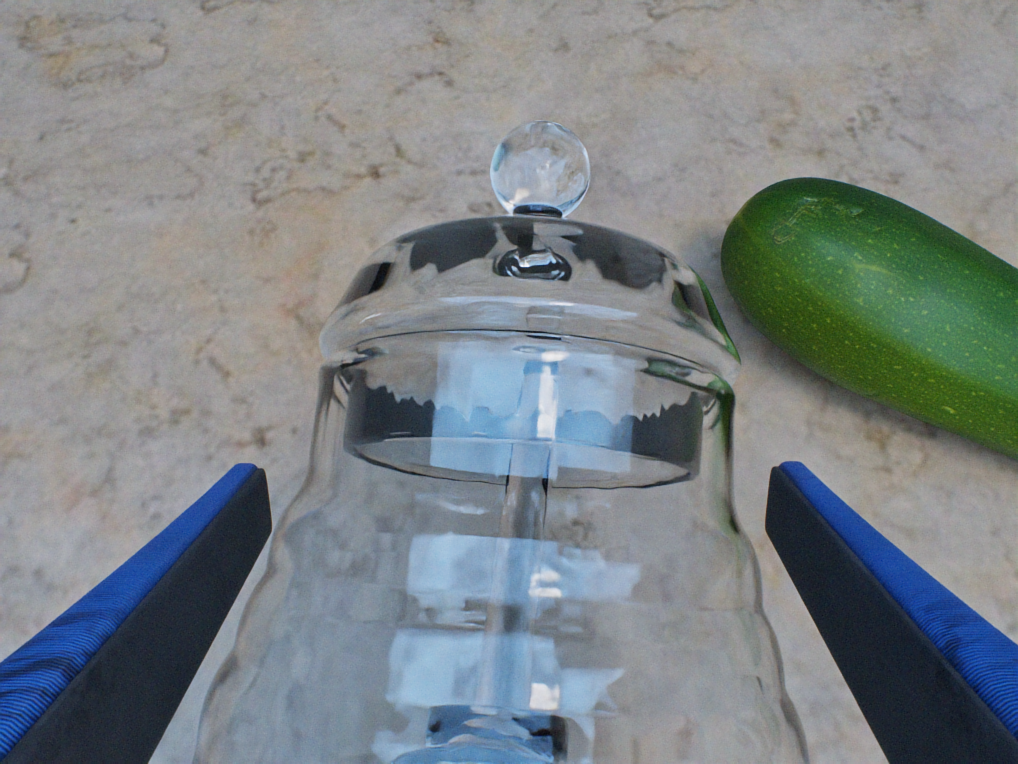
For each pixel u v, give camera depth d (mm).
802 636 204
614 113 285
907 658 69
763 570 212
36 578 211
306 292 252
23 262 257
